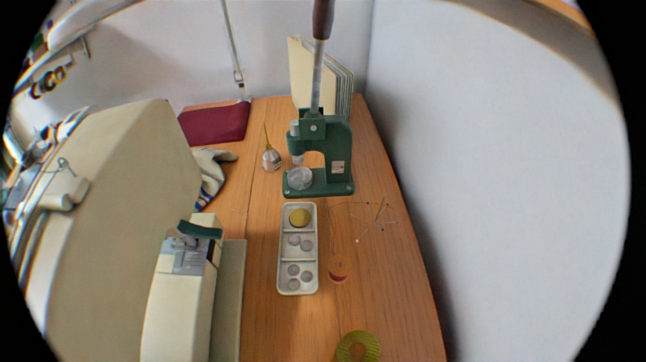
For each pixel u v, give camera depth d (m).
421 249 0.405
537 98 0.142
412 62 0.388
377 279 0.340
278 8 0.543
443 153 0.323
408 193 0.465
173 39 0.564
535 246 0.152
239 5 0.524
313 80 0.304
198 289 0.245
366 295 0.324
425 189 0.388
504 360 0.156
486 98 0.215
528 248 0.161
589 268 0.085
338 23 0.585
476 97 0.232
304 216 0.413
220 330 0.271
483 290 0.223
